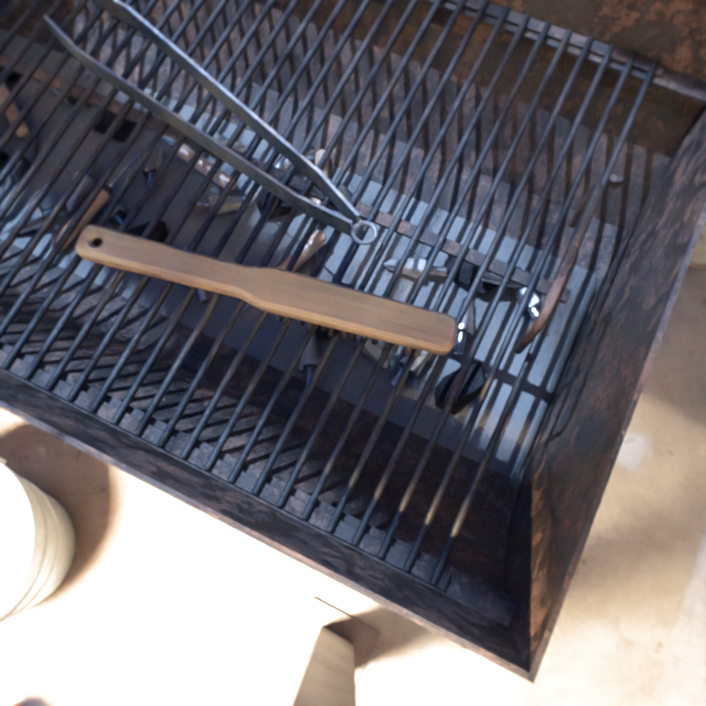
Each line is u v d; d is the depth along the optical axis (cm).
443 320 45.2
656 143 61.4
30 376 49.1
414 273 66.4
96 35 76.1
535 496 52.8
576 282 67.2
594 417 46.4
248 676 110.5
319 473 55.1
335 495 53.1
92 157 54.5
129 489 120.3
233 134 54.9
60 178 72.2
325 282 46.4
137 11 73.5
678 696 108.2
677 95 56.5
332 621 112.1
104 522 118.7
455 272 50.7
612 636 111.1
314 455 57.3
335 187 53.2
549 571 40.4
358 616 113.0
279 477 52.6
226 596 114.4
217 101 73.9
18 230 52.7
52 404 46.5
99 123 72.8
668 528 116.2
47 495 114.0
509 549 53.3
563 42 56.9
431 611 38.8
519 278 50.8
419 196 70.4
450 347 44.9
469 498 45.5
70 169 72.6
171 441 47.6
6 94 73.2
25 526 117.4
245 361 65.0
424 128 68.5
